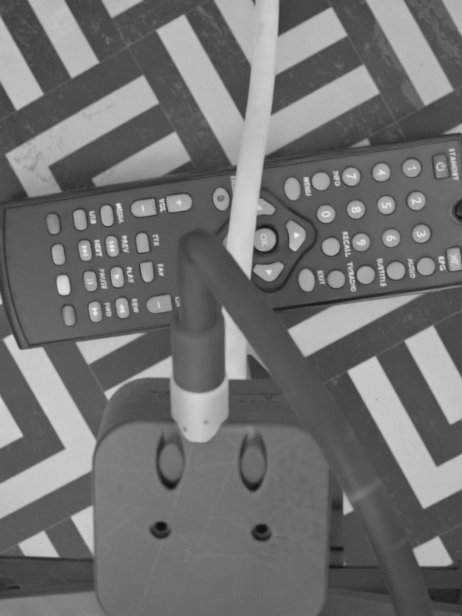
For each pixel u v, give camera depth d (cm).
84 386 56.1
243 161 48.0
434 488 55.3
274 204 52.5
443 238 52.1
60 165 55.1
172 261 53.0
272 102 54.1
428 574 40.4
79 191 53.0
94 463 31.4
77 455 56.4
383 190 52.1
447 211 52.0
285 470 31.4
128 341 55.7
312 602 32.2
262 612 32.3
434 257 52.2
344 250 52.5
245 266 46.7
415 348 54.8
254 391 32.7
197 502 31.6
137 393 32.6
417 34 53.3
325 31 53.6
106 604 32.4
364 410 55.2
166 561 32.0
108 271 53.3
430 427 55.1
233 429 31.1
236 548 31.9
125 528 31.8
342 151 52.0
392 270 52.3
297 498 31.5
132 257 53.1
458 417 54.9
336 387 55.2
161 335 55.5
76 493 56.6
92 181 55.1
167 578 32.2
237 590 32.2
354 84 53.8
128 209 52.9
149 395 32.4
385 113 53.8
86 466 56.4
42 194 55.3
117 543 32.0
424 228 52.0
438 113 53.6
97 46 54.4
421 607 29.6
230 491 31.5
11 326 53.9
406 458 55.3
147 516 31.8
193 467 31.4
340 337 55.0
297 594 32.2
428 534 55.6
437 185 51.9
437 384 54.9
